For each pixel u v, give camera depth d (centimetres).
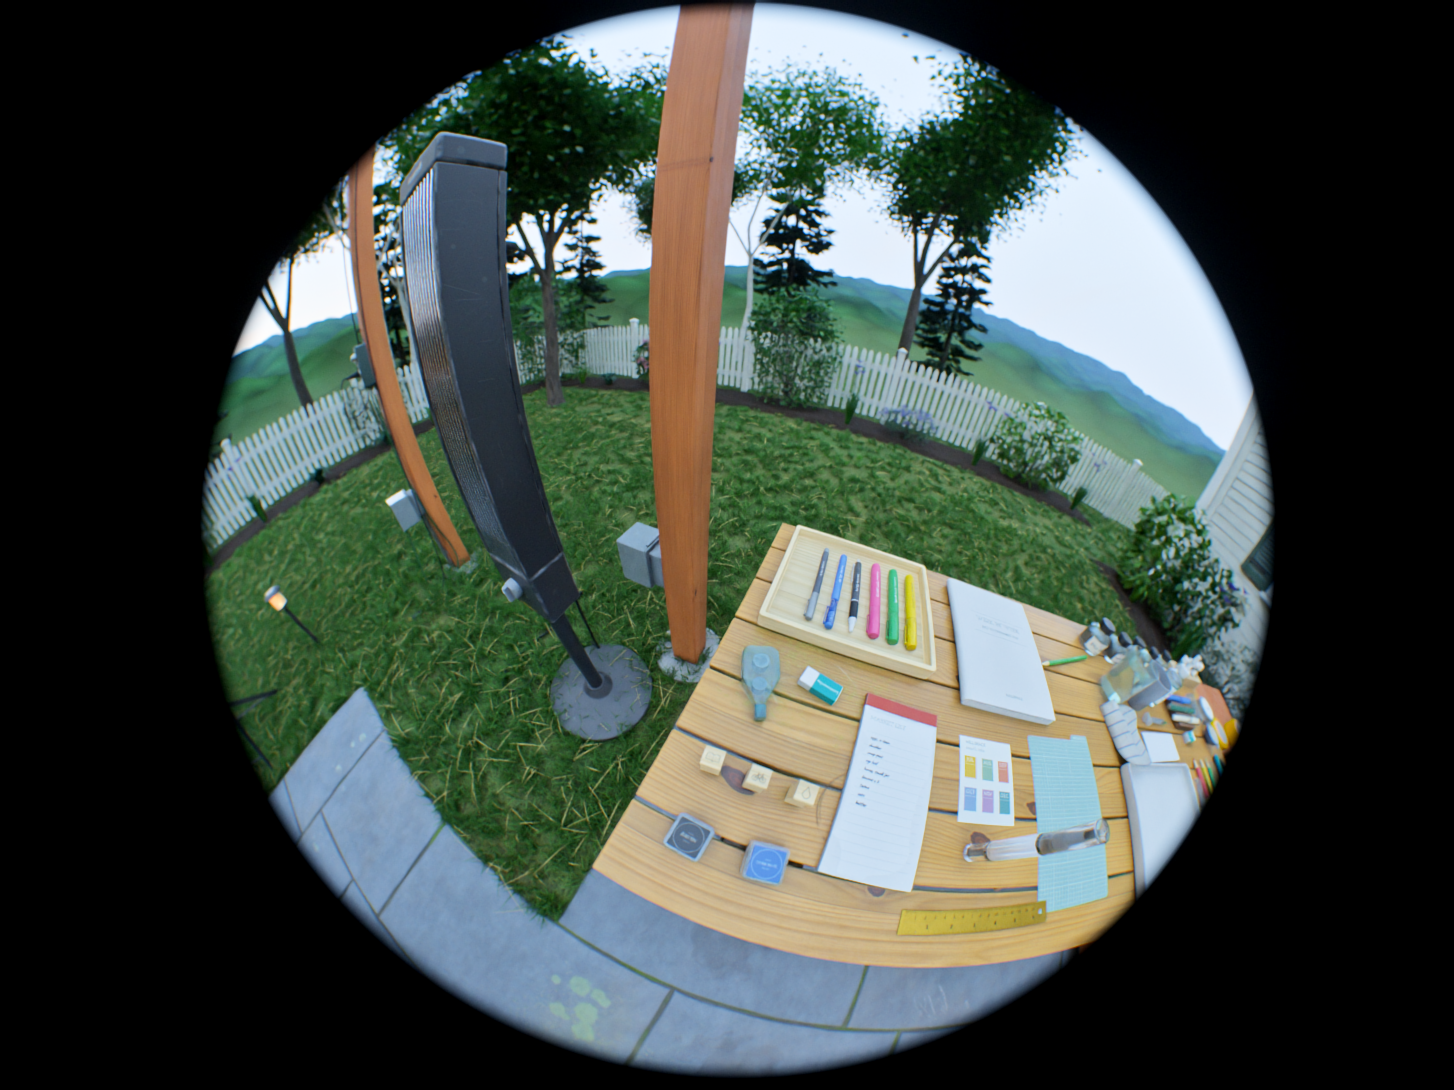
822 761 22.1
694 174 23.4
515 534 38.5
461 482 37.4
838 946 9.5
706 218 27.8
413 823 36.2
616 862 14.0
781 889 13.5
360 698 55.7
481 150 9.3
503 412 30.4
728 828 17.3
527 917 30.1
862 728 24.0
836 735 24.0
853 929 10.5
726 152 22.8
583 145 141.5
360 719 50.3
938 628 34.5
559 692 82.1
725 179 26.2
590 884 42.3
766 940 10.3
